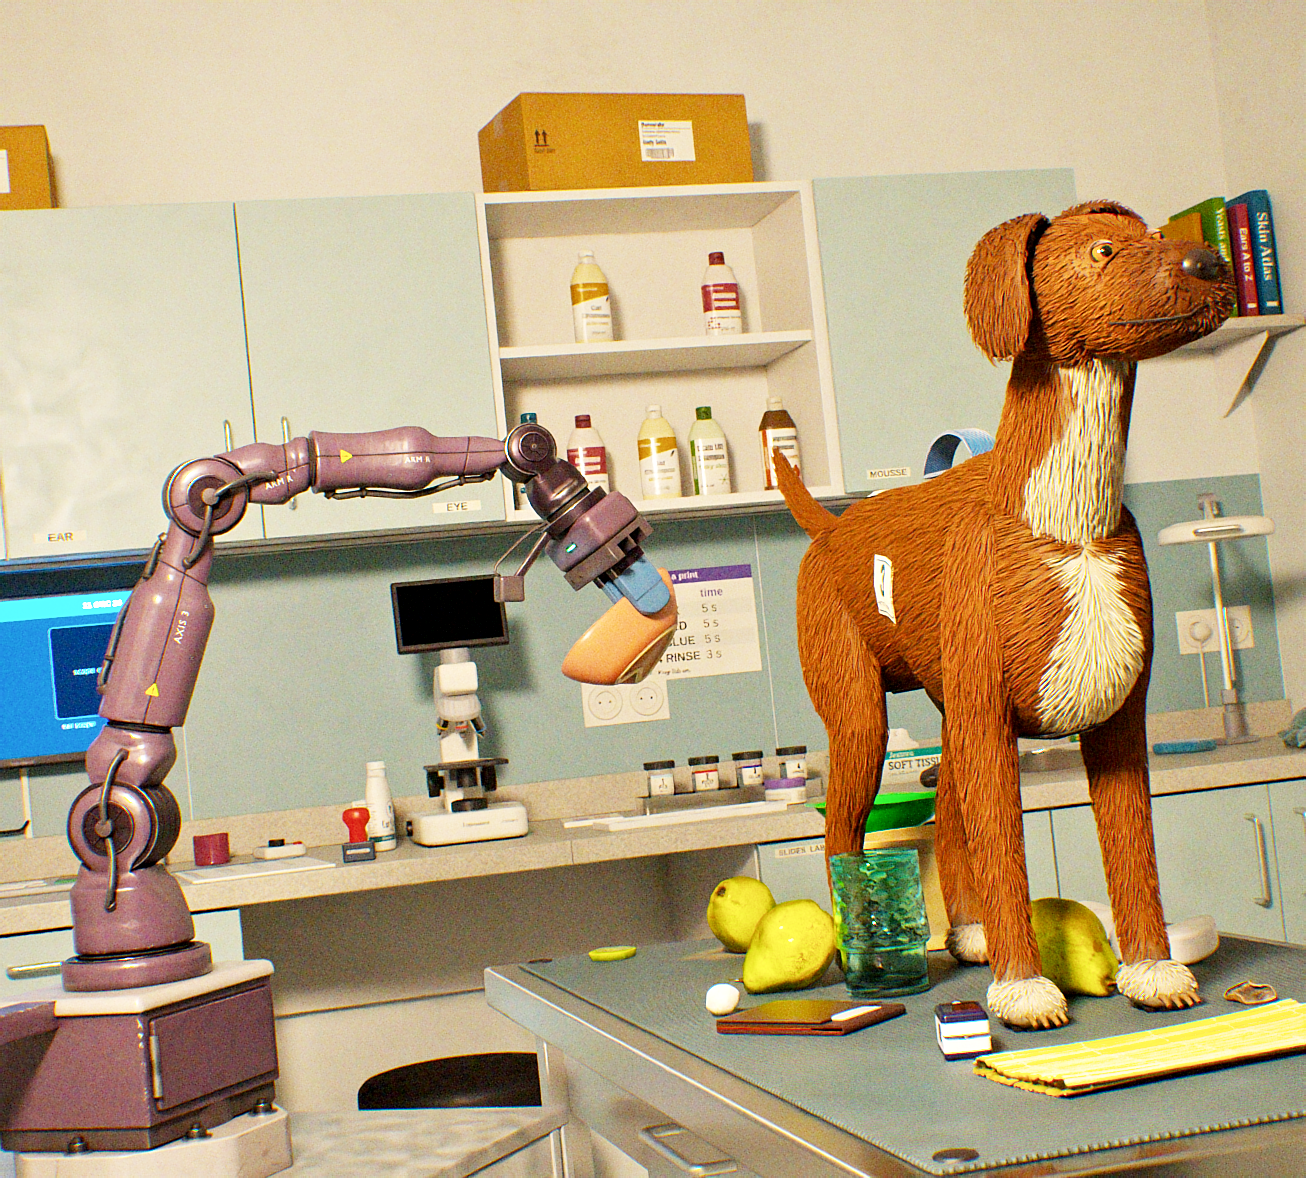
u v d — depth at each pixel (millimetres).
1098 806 1616
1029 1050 1410
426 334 3657
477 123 4038
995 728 1570
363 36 3996
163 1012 1865
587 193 3768
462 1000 3904
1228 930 3642
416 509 3629
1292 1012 1460
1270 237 4221
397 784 3904
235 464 1965
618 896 3961
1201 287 1401
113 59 3878
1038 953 1580
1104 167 4357
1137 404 4335
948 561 1586
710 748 4057
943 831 1924
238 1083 1952
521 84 4065
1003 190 3946
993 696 1560
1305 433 4221
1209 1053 1353
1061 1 4361
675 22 4151
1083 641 1519
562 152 3760
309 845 3838
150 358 3538
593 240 4064
